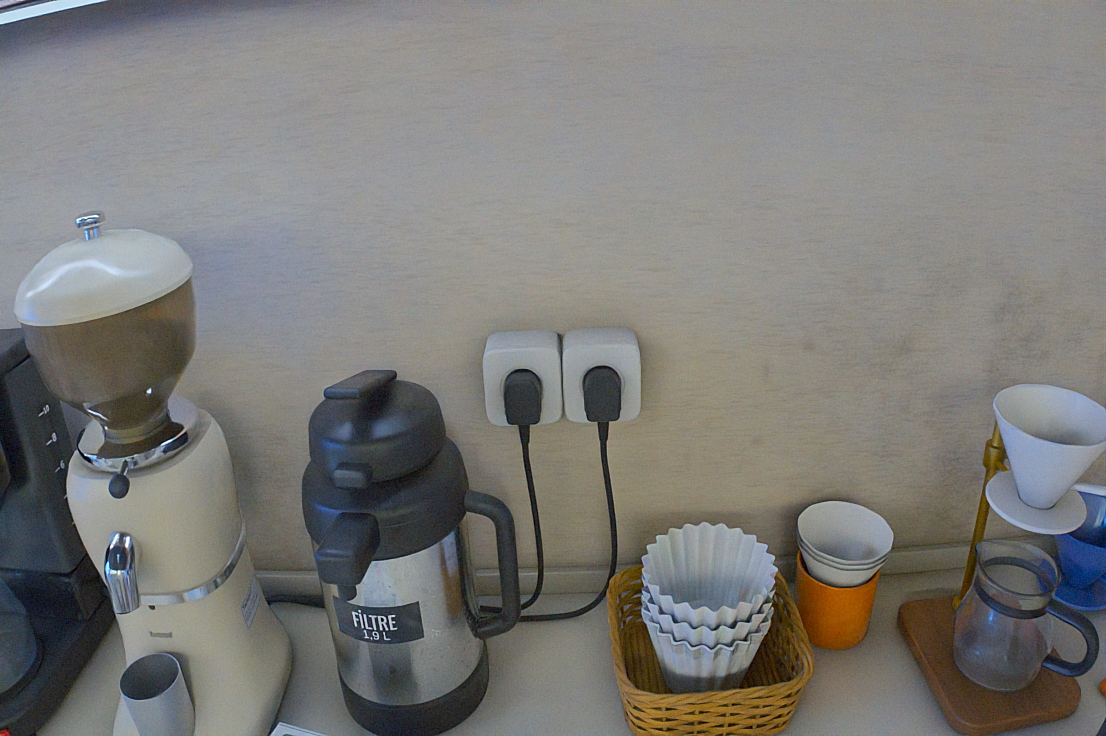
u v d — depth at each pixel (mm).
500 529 759
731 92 769
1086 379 874
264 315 866
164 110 782
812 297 846
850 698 800
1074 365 868
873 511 945
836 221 815
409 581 721
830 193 804
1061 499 709
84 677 863
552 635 919
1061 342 858
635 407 848
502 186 810
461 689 796
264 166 805
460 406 902
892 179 796
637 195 810
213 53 761
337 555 644
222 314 867
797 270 836
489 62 764
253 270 847
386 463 691
